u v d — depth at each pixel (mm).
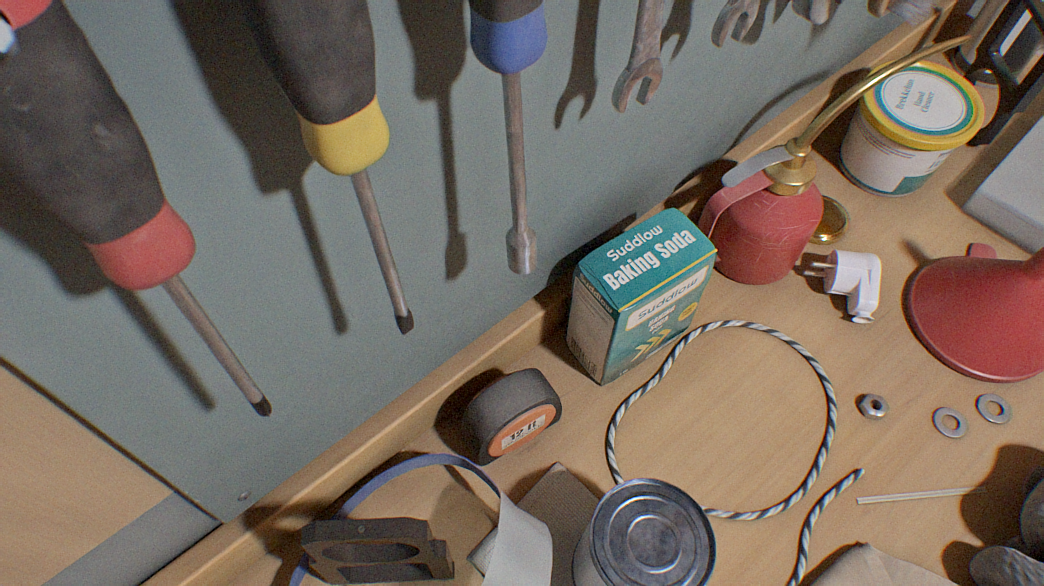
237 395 365
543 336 588
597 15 351
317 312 363
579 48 360
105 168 179
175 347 310
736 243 587
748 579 504
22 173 170
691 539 438
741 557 511
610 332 501
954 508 528
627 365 566
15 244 227
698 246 501
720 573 505
